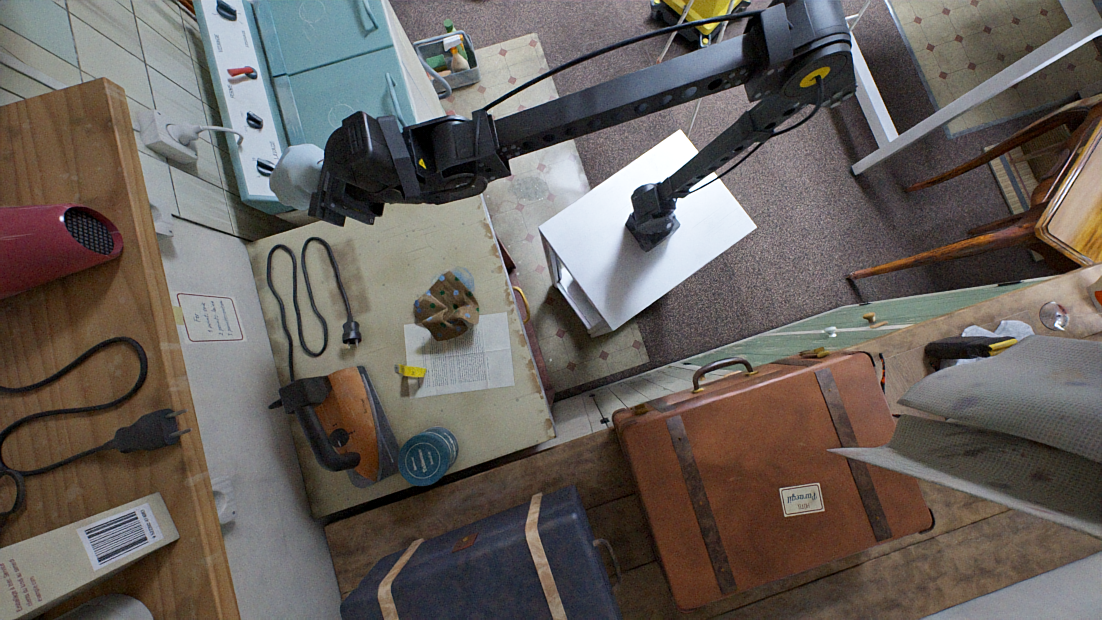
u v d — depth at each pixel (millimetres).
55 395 337
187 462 332
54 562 253
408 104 816
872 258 1685
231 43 787
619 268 879
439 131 393
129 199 356
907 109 1760
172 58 761
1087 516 148
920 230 1700
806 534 621
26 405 336
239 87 773
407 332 782
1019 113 1758
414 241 803
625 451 682
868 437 638
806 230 1697
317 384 660
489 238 805
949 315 813
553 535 620
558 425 1103
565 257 881
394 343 781
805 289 1669
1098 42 1801
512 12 1802
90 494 328
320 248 801
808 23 322
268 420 718
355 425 699
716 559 615
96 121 364
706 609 749
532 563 615
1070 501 158
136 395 337
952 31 1802
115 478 330
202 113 794
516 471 775
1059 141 1598
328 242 802
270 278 790
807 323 1492
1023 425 168
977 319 812
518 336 783
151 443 320
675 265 881
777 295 1666
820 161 1732
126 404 336
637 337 1640
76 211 323
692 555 617
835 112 1757
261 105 792
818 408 643
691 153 910
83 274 348
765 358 1085
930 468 203
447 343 780
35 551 248
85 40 600
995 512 771
